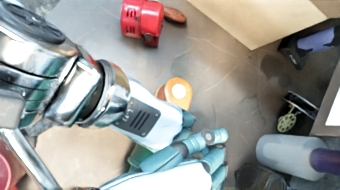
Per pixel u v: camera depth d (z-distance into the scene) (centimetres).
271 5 40.7
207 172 17.4
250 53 55.8
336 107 26.7
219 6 47.5
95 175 41.7
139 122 22.1
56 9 41.4
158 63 47.4
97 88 17.1
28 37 12.2
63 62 14.2
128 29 39.7
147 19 39.1
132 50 45.7
